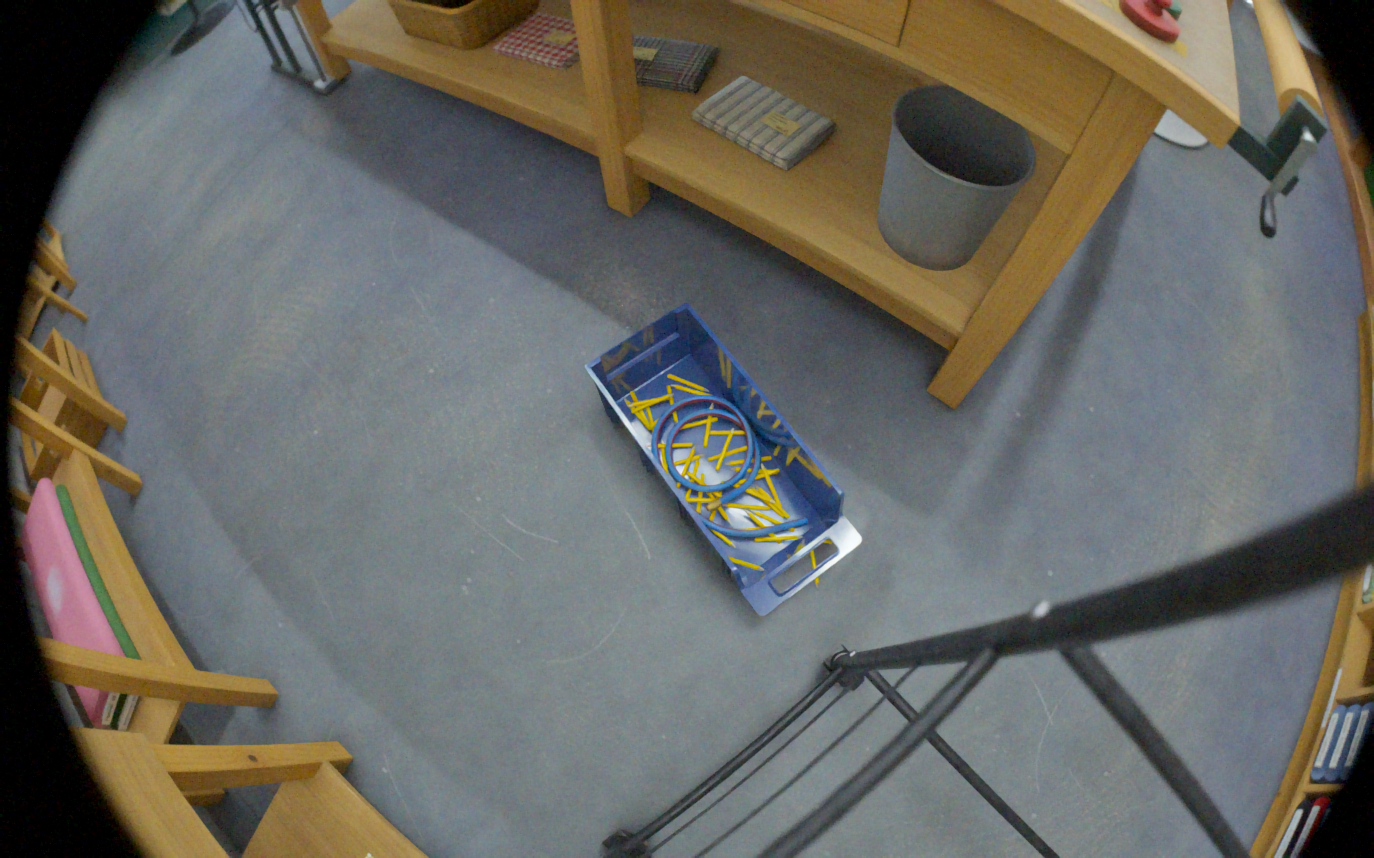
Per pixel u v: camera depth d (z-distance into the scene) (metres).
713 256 1.380
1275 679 1.032
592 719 1.059
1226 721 1.011
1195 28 0.455
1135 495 1.201
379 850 0.843
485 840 0.968
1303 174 1.679
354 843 0.842
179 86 1.850
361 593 1.123
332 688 1.053
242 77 1.777
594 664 1.094
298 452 1.221
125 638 0.743
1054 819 0.974
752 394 1.115
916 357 1.302
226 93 1.747
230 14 2.077
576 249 1.387
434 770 1.011
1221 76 0.419
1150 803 0.964
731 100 1.222
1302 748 0.928
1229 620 1.095
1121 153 0.579
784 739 1.051
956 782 1.014
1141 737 0.318
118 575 0.811
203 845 0.424
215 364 1.300
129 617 0.785
